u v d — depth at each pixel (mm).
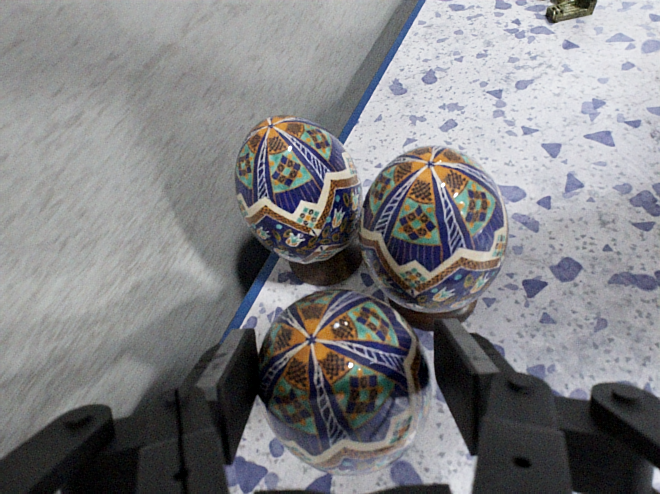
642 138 222
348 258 215
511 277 197
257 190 155
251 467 177
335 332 102
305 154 151
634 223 196
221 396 92
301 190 153
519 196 220
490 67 283
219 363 102
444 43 311
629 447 68
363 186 251
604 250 193
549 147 233
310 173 152
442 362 117
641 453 66
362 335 104
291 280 226
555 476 52
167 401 82
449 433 166
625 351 167
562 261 195
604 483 74
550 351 174
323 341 101
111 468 76
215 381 93
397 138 267
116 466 77
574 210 208
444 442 165
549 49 279
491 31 305
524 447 57
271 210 158
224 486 54
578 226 203
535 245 203
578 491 76
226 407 94
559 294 187
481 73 282
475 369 91
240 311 223
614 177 213
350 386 99
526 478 52
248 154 154
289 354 102
